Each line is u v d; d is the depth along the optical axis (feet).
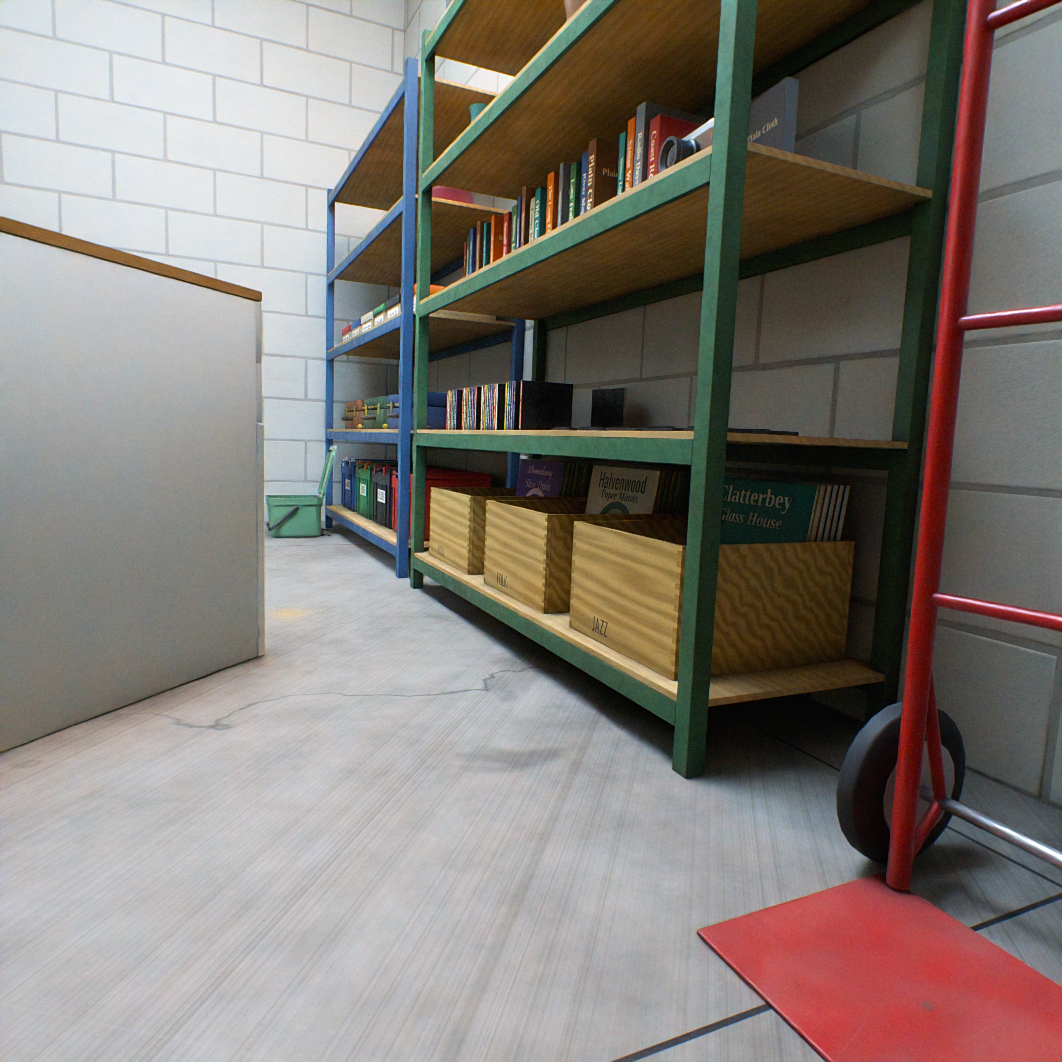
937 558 2.567
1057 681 3.476
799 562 4.190
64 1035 1.972
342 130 13.022
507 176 7.312
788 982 2.247
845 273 4.546
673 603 3.903
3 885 2.598
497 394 6.418
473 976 2.248
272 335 12.943
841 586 4.356
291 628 6.156
